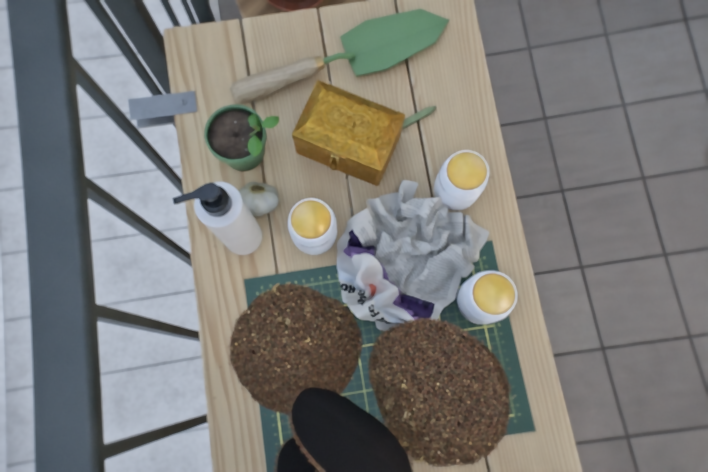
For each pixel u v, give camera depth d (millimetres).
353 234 700
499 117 1591
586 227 1528
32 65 511
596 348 1467
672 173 1556
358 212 734
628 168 1559
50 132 499
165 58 913
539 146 1574
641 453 1419
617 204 1540
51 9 521
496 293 631
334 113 682
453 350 623
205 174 745
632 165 1561
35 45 514
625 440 1425
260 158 729
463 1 791
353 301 676
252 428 683
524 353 698
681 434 1427
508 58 1625
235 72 773
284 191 740
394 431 673
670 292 1494
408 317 678
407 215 718
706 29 1634
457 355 621
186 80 771
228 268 720
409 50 765
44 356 462
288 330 674
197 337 864
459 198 683
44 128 499
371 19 772
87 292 475
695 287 1496
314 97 692
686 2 1650
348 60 774
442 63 773
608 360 1461
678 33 1633
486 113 759
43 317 468
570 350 1466
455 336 630
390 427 675
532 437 679
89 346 465
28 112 502
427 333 639
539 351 698
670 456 1418
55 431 451
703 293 1493
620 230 1526
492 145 750
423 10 775
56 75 509
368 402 685
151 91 868
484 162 673
